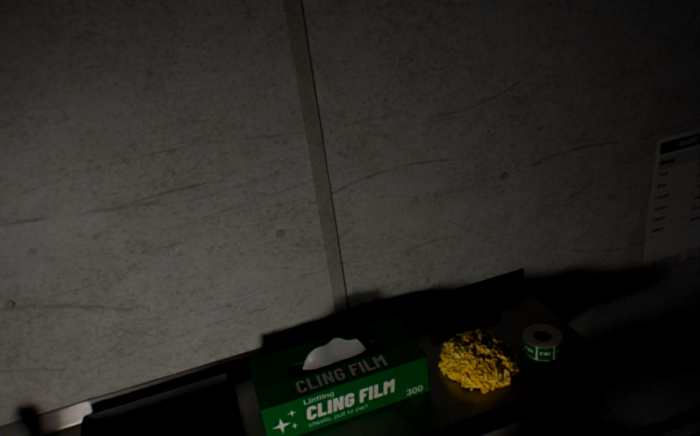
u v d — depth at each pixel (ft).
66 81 2.414
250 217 2.913
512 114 3.141
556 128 3.267
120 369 3.031
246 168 2.804
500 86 3.050
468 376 2.900
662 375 4.501
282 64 2.658
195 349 3.122
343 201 3.038
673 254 3.984
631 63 3.246
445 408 2.827
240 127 2.715
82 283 2.783
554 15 2.981
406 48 2.809
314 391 2.731
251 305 3.119
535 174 3.350
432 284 3.442
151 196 2.717
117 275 2.820
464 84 2.981
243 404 3.038
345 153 2.932
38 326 2.801
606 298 3.955
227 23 2.516
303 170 2.899
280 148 2.816
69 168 2.555
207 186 2.780
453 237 3.351
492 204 3.342
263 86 2.672
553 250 3.630
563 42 3.060
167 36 2.464
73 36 2.357
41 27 2.310
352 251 3.178
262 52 2.610
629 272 3.922
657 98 3.401
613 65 3.215
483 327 3.344
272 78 2.670
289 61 2.662
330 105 2.807
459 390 2.923
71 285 2.770
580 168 3.434
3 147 2.441
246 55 2.594
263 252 3.014
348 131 2.889
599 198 3.574
